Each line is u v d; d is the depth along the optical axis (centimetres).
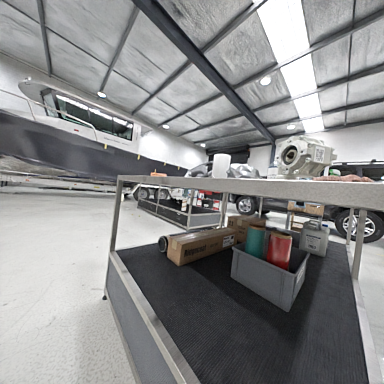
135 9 335.0
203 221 276.0
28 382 50.9
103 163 456.2
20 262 115.0
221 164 92.7
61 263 120.1
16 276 99.7
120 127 605.8
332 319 56.8
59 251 138.1
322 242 123.1
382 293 133.4
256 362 38.9
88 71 564.4
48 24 408.6
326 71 425.8
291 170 38.8
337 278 89.9
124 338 61.4
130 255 87.3
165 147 1040.4
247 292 66.8
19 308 77.3
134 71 530.5
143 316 50.2
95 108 443.6
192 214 253.0
